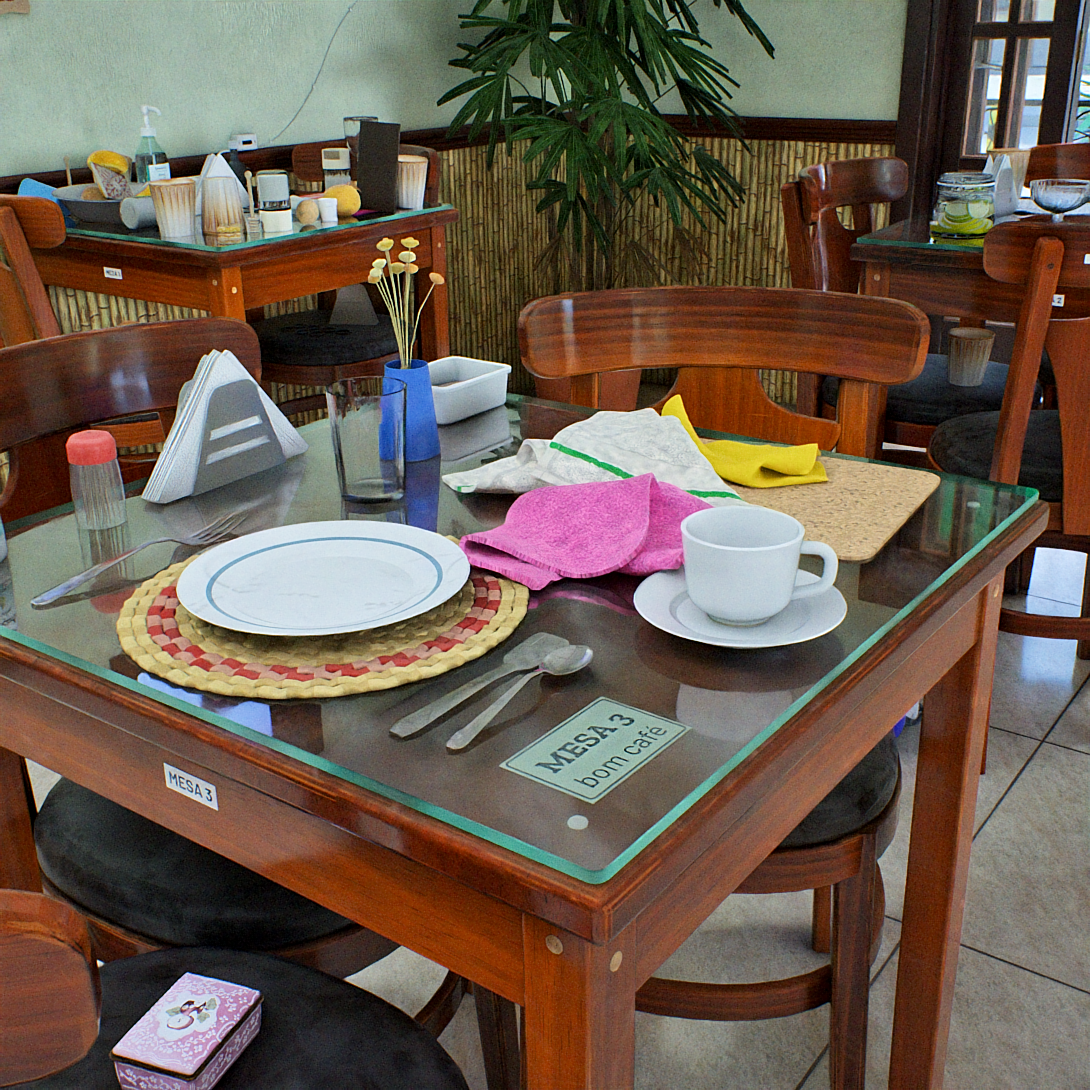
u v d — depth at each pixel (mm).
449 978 1353
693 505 1032
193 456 1139
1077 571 2962
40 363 1297
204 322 1391
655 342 1517
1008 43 3627
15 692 965
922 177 3769
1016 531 1073
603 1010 704
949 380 2567
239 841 850
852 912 1290
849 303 1454
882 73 3747
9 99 2744
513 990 732
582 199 3460
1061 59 3560
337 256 2640
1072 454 2032
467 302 4085
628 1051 739
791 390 4208
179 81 3071
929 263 2294
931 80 3675
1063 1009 1682
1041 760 2228
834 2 3764
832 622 856
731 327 1510
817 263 2638
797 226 2543
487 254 4117
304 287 2584
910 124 3729
